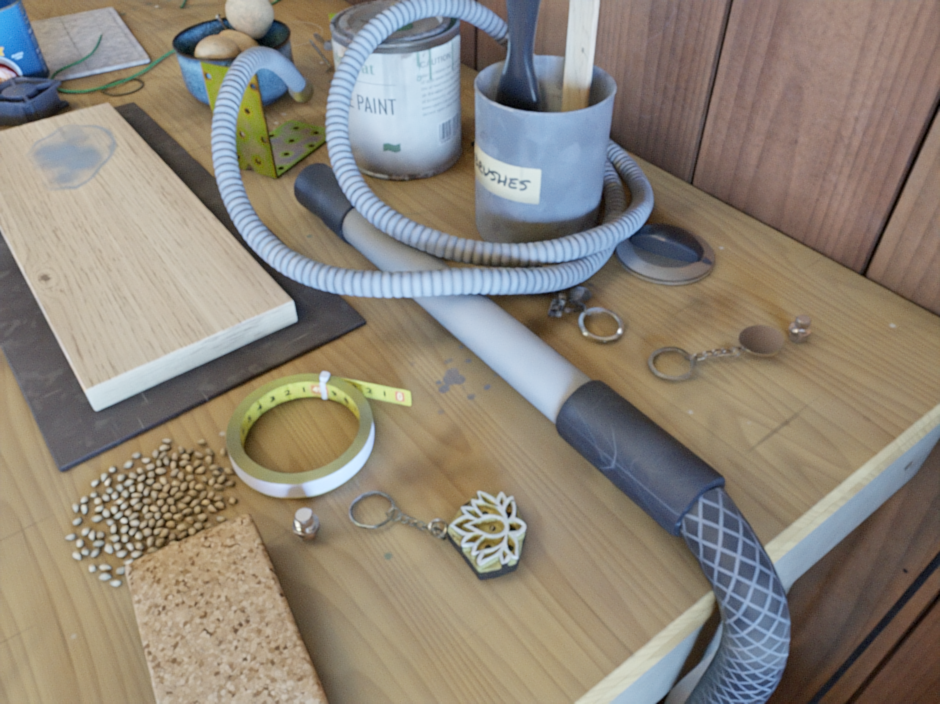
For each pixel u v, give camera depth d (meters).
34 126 0.707
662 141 0.667
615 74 0.680
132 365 0.461
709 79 0.599
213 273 0.530
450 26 0.621
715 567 0.358
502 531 0.385
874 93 0.498
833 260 0.575
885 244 0.535
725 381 0.476
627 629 0.355
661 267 0.553
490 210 0.569
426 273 0.473
